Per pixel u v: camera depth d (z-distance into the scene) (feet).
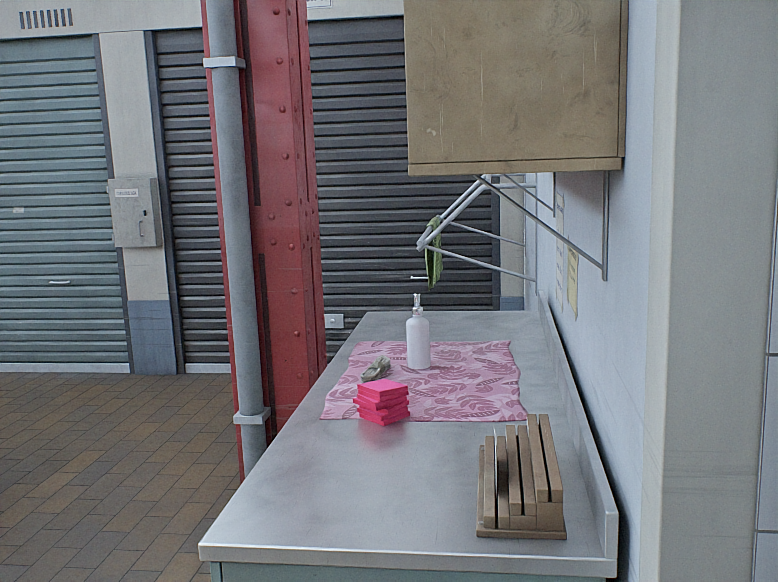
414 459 4.432
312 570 3.558
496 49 3.287
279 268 8.696
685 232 2.483
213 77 8.071
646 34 2.832
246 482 4.211
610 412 3.817
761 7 2.318
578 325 5.227
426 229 11.514
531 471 3.813
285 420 9.072
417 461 4.402
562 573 3.354
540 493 3.466
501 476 3.931
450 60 3.322
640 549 3.059
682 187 2.456
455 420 5.014
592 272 4.455
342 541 3.544
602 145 3.308
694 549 2.700
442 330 7.439
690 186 2.452
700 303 2.523
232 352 8.986
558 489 3.454
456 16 3.282
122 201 14.863
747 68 2.358
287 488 4.117
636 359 3.102
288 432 4.926
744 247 2.467
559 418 4.992
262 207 8.577
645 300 2.904
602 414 4.103
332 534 3.611
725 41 2.351
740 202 2.441
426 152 3.417
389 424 5.000
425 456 4.468
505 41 3.275
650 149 2.783
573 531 3.555
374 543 3.516
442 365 6.265
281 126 8.360
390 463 4.389
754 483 2.622
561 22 3.229
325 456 4.523
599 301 4.173
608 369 3.869
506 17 3.255
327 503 3.927
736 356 2.542
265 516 3.813
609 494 3.428
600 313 4.138
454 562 3.414
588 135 3.308
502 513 3.541
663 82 2.560
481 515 3.661
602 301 4.057
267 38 8.187
